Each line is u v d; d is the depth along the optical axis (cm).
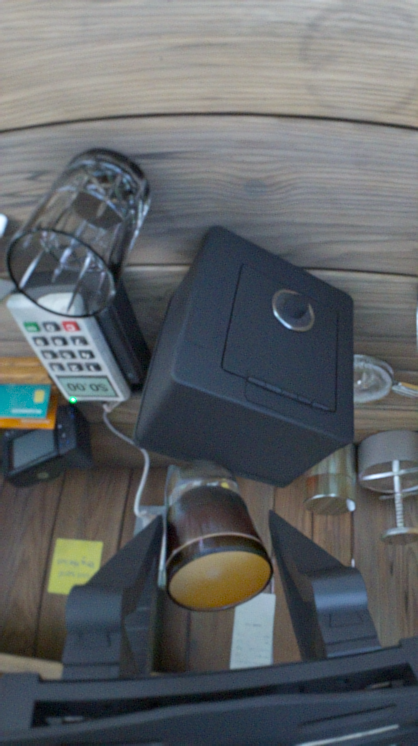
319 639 15.5
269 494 74.4
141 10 19.9
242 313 33.7
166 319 38.8
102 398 44.0
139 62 22.8
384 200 35.4
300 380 35.4
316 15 22.6
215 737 11.2
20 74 20.7
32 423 46.6
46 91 22.4
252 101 26.9
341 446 36.9
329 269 41.7
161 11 20.4
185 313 30.2
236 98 26.6
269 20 22.4
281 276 38.3
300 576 17.2
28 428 50.9
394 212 36.5
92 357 38.1
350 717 13.2
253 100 26.9
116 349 40.0
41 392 45.7
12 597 56.6
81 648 12.0
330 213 36.0
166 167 30.1
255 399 31.6
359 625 15.7
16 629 54.6
